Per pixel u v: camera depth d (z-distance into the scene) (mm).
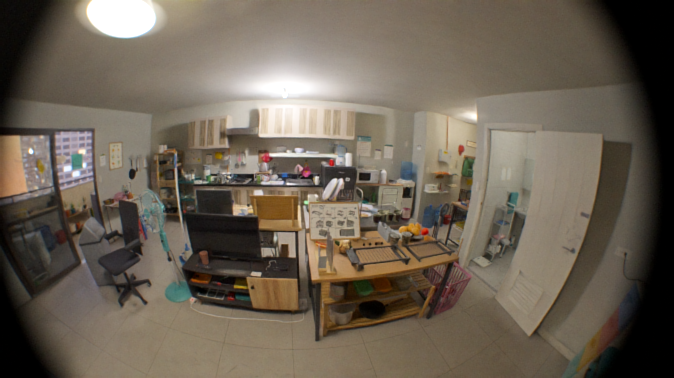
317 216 1715
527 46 517
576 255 525
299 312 1699
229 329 1318
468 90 1841
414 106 3426
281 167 3940
